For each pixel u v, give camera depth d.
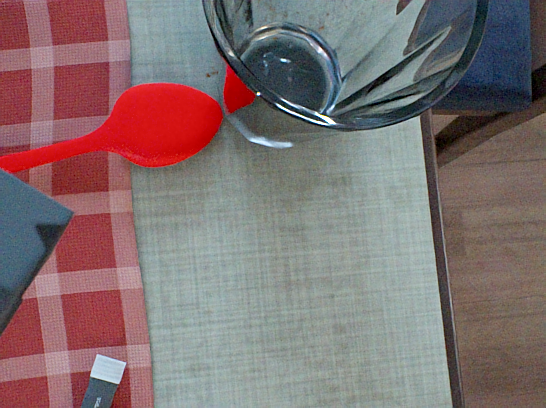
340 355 0.352
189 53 0.354
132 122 0.334
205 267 0.346
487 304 1.143
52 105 0.342
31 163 0.332
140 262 0.342
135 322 0.338
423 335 0.358
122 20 0.350
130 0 0.353
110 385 0.329
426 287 0.361
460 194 1.153
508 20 0.682
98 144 0.336
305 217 0.355
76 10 0.348
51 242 0.058
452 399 0.358
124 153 0.335
